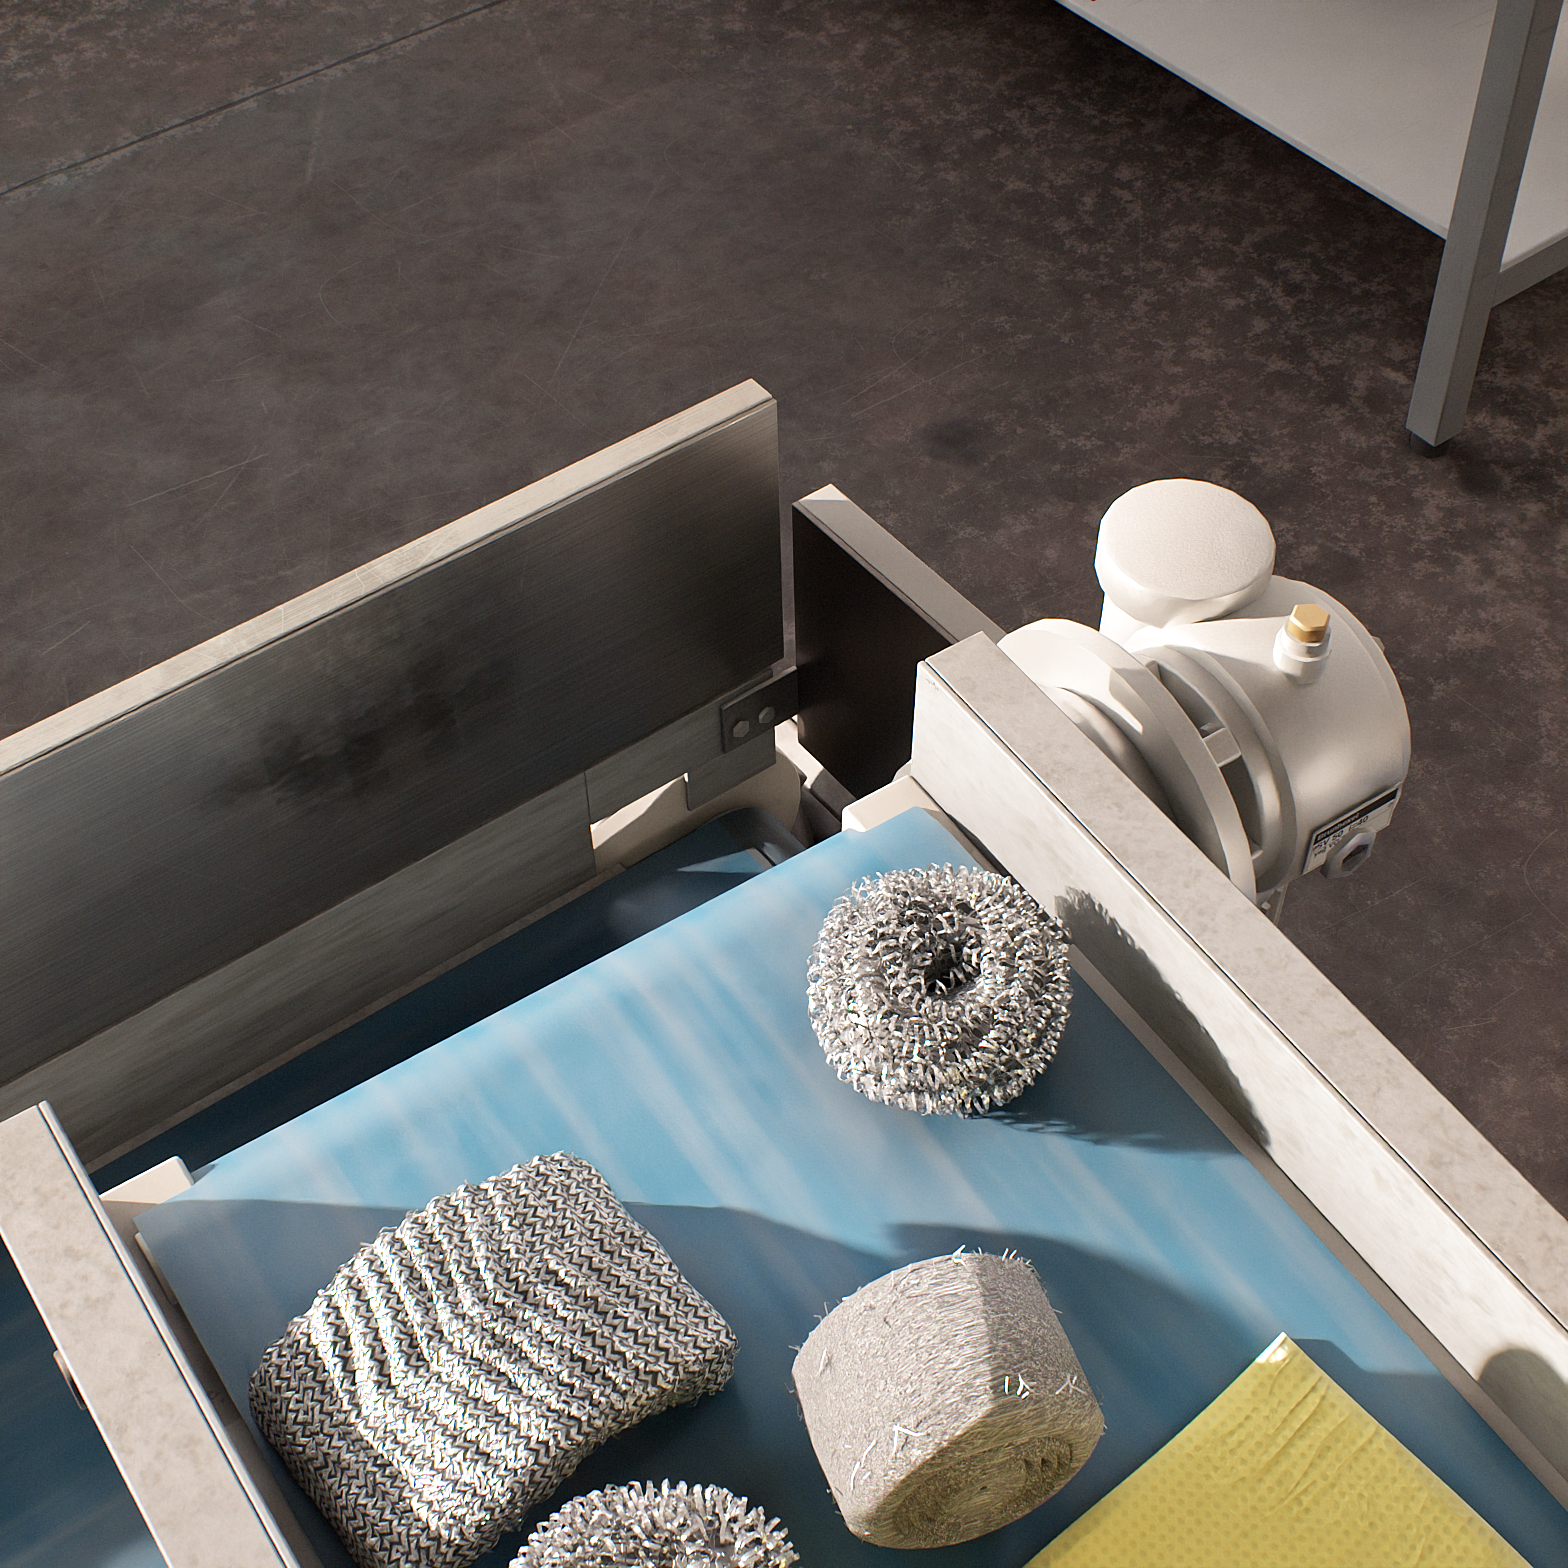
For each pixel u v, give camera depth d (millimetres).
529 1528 654
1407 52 2615
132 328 2718
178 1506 606
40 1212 662
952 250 2780
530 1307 643
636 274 2763
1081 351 2644
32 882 847
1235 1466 661
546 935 1025
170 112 3027
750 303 2719
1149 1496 653
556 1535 589
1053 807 758
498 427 2579
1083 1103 744
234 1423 678
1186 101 2984
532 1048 758
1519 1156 1917
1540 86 2195
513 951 1019
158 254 2816
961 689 790
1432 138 2499
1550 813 2165
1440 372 2427
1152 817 754
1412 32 2643
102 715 828
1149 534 878
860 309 2706
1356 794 858
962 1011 729
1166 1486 656
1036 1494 634
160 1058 943
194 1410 623
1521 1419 672
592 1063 754
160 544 2463
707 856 1053
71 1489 856
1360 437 2532
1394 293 2703
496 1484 613
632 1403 630
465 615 902
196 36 3153
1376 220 2801
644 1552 587
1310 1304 698
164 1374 630
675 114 2993
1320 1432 668
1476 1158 673
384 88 3052
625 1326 644
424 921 994
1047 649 851
